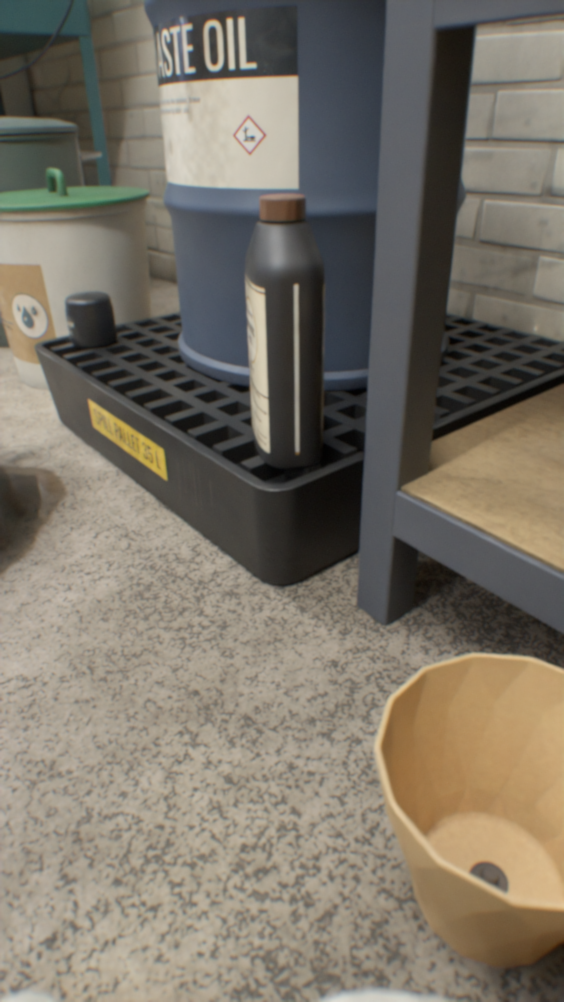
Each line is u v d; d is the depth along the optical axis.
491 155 0.994
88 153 1.391
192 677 0.546
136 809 0.441
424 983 0.347
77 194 1.060
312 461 0.595
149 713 0.513
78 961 0.359
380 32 0.589
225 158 0.660
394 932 0.370
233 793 0.451
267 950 0.363
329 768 0.467
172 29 0.640
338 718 0.506
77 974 0.353
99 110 1.595
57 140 1.228
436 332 0.470
